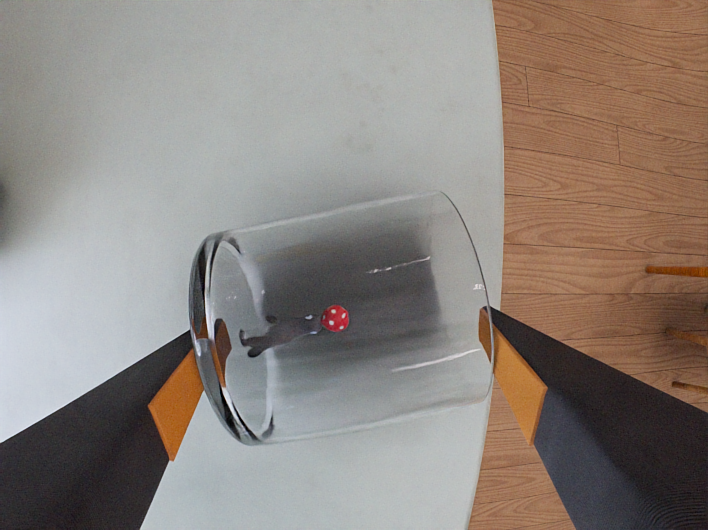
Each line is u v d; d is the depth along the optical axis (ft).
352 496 0.612
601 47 3.647
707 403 3.702
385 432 0.613
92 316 0.598
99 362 0.598
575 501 0.202
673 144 3.678
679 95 3.683
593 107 3.640
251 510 0.606
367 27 0.611
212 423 0.605
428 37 0.615
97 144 0.597
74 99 0.595
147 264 0.601
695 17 3.689
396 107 0.613
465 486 0.618
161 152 0.601
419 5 0.614
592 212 3.637
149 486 0.235
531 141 3.615
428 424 0.615
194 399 0.345
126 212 0.600
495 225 0.618
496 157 0.618
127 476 0.211
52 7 0.592
